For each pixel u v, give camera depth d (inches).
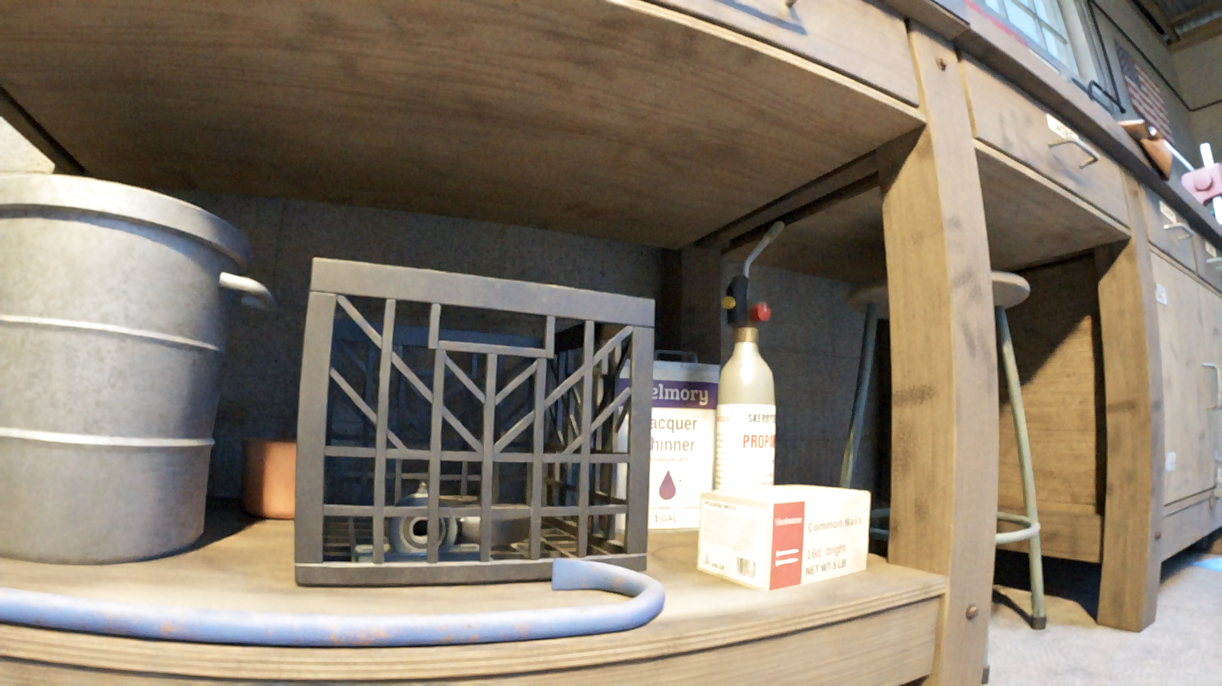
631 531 22.01
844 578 20.87
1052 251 36.31
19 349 13.95
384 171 30.14
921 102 22.57
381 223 39.61
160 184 29.98
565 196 33.74
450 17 17.58
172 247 17.51
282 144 26.30
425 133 25.94
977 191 22.95
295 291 37.00
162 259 17.18
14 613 9.39
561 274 44.23
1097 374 35.64
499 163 29.34
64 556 14.43
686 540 29.32
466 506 26.90
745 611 17.29
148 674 10.63
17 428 13.84
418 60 20.04
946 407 21.11
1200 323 37.20
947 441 20.90
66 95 19.17
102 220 15.37
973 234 22.38
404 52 19.47
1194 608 29.93
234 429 34.63
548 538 28.08
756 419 27.72
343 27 17.70
